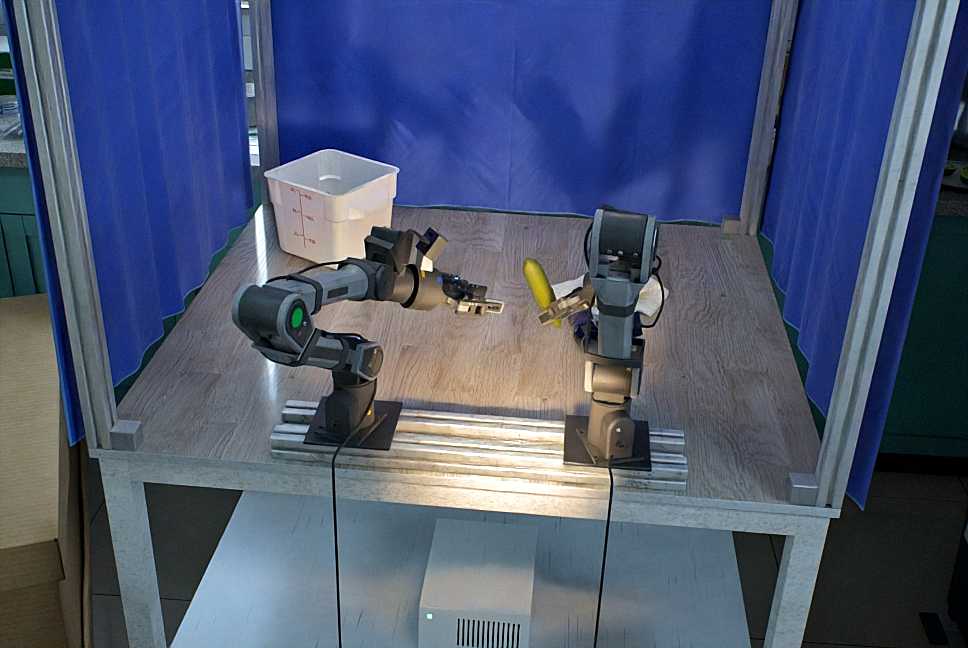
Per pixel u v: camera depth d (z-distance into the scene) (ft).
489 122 8.647
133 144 6.299
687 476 5.838
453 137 8.738
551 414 6.326
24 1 4.783
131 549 6.251
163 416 6.186
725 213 8.803
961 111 10.064
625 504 5.782
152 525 9.671
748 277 8.011
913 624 8.877
